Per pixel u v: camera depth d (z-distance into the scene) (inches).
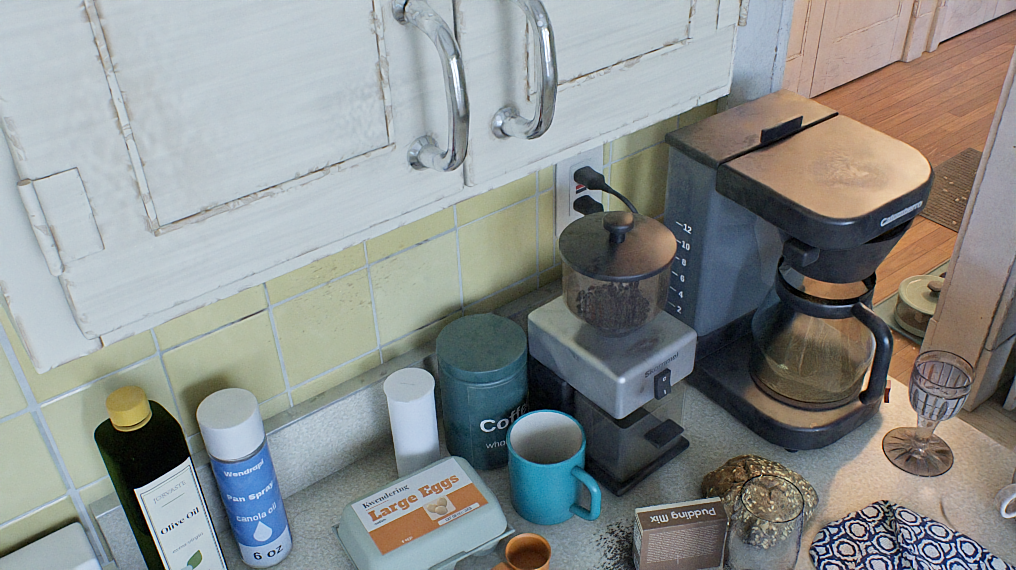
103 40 15.71
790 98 42.66
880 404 43.44
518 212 42.29
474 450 41.03
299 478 40.83
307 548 38.77
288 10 17.54
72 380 32.75
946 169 131.31
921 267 113.49
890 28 154.00
